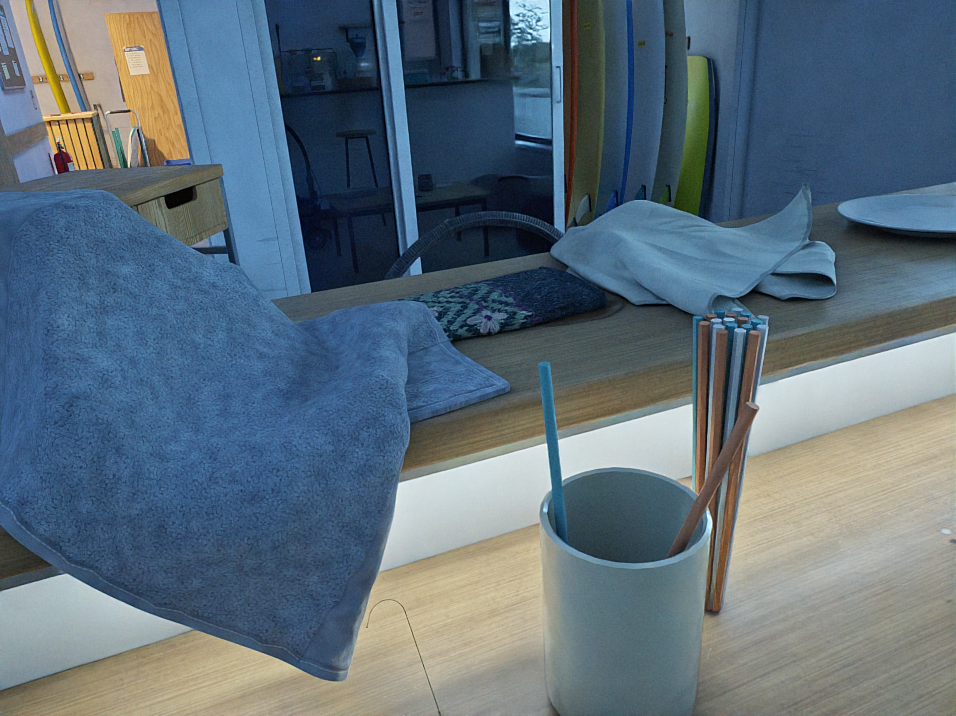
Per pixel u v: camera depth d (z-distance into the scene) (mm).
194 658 447
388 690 415
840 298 544
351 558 381
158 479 354
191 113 2880
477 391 424
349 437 379
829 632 435
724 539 429
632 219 665
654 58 3757
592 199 4092
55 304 373
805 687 399
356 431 381
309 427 379
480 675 421
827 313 516
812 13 3433
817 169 3592
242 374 424
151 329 406
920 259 622
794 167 3725
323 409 388
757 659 419
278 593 377
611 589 329
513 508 541
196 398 402
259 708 409
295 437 375
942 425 651
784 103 3700
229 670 437
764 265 587
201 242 5652
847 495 562
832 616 447
